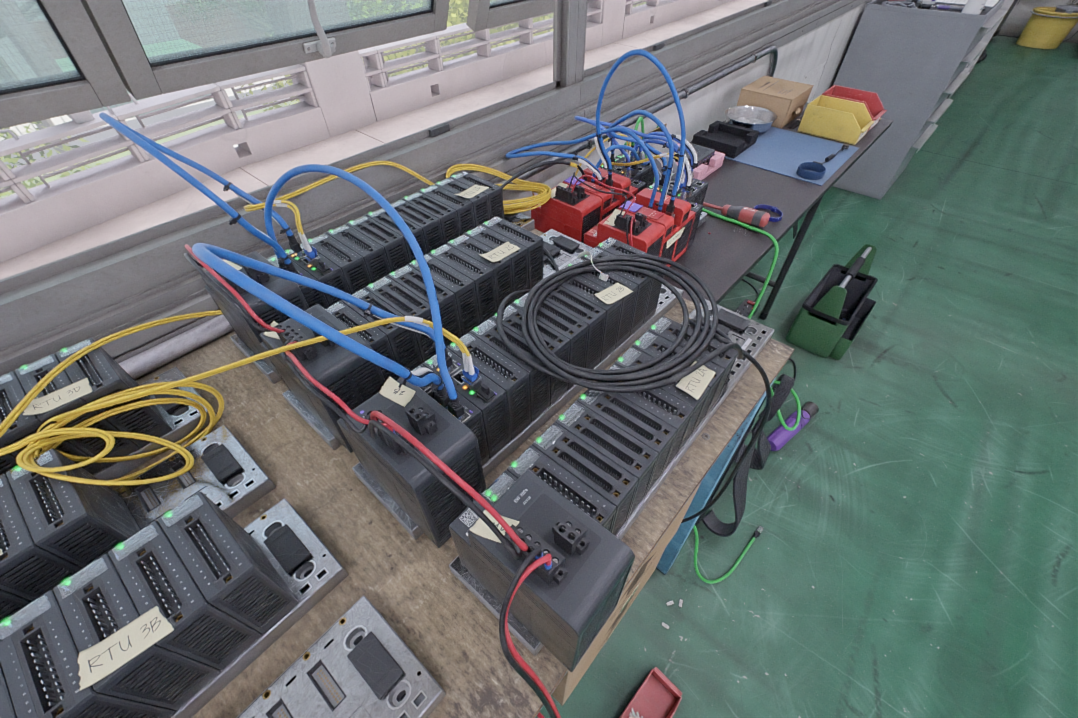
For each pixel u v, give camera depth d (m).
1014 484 1.377
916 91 2.217
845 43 2.285
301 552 0.424
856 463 1.424
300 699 0.354
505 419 0.477
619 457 0.400
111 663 0.297
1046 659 1.079
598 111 0.778
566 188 0.853
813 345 1.722
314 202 0.714
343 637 0.382
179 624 0.312
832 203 2.522
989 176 2.718
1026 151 2.941
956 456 1.441
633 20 3.107
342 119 1.993
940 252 2.196
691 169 0.959
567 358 0.516
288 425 0.550
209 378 0.602
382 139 1.977
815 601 1.158
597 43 2.952
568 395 0.563
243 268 0.537
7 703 0.284
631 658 1.075
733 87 1.569
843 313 1.890
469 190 0.729
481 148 0.911
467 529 0.354
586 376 0.448
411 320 0.395
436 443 0.372
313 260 0.578
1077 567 1.217
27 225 1.450
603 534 0.321
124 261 0.575
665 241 0.831
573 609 0.288
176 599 0.330
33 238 1.473
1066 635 1.112
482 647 0.393
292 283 0.519
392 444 0.355
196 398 0.516
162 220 1.566
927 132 2.497
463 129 0.860
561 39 0.983
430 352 0.573
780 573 1.203
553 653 0.367
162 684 0.327
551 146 1.006
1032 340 1.789
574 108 1.061
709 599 1.160
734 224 1.060
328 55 0.957
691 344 0.484
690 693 1.030
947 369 1.688
